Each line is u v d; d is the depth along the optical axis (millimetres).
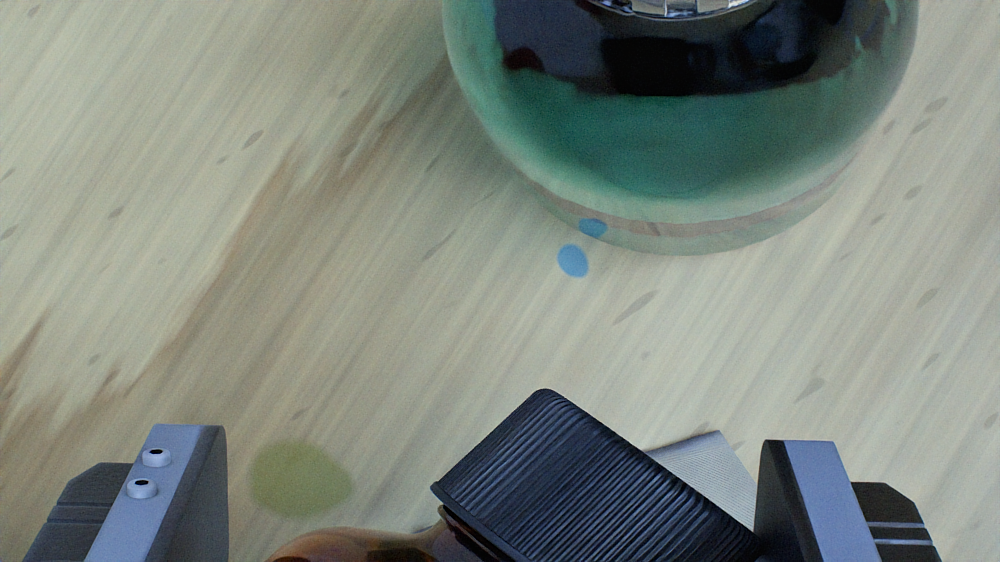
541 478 192
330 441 316
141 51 328
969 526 305
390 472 315
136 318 322
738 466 305
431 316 317
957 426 307
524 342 315
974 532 305
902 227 312
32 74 329
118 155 326
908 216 312
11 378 323
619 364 313
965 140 313
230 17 327
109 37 329
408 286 318
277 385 318
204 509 192
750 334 312
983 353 308
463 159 320
